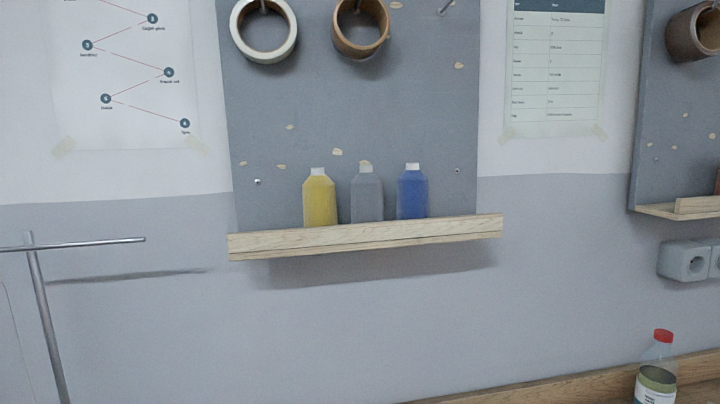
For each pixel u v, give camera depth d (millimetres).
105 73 556
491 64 655
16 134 551
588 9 664
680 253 745
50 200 576
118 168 584
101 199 589
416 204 573
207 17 566
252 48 558
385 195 635
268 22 555
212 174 610
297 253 535
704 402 793
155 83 570
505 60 658
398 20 586
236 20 521
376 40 586
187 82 577
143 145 583
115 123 571
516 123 681
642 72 687
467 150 645
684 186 737
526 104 678
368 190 556
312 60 575
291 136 591
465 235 575
